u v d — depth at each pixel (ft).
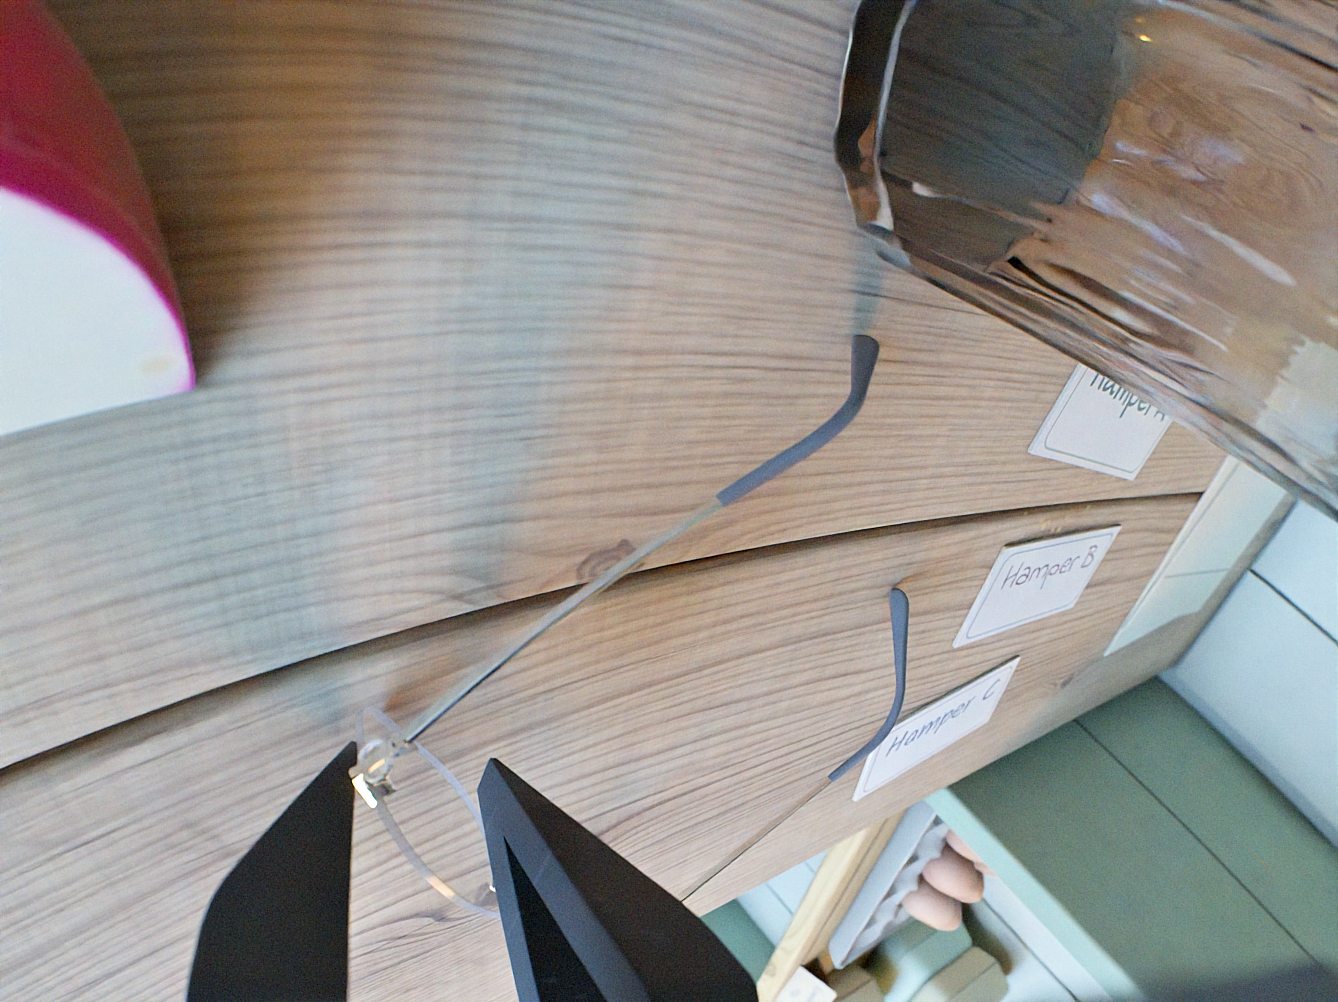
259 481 0.311
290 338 0.271
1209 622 2.006
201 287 0.228
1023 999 3.058
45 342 0.168
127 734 0.353
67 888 0.377
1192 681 2.086
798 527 0.620
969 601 0.932
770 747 0.884
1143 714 2.007
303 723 0.436
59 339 0.170
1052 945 2.847
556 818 0.472
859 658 0.862
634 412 0.432
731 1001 0.389
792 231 0.391
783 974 2.323
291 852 0.332
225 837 0.450
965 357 0.575
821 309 0.453
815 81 0.315
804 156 0.352
